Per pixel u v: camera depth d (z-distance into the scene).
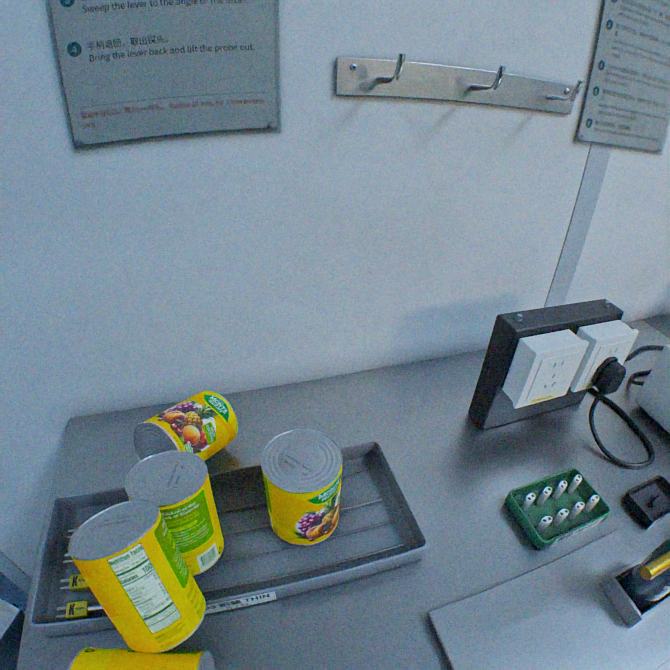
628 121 0.513
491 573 0.379
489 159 0.500
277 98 0.395
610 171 0.563
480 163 0.501
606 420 0.558
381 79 0.394
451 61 0.415
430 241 0.549
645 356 0.695
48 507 0.420
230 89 0.373
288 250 0.500
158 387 0.560
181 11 0.318
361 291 0.565
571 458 0.501
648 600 0.303
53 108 0.334
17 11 0.275
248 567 0.382
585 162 0.541
